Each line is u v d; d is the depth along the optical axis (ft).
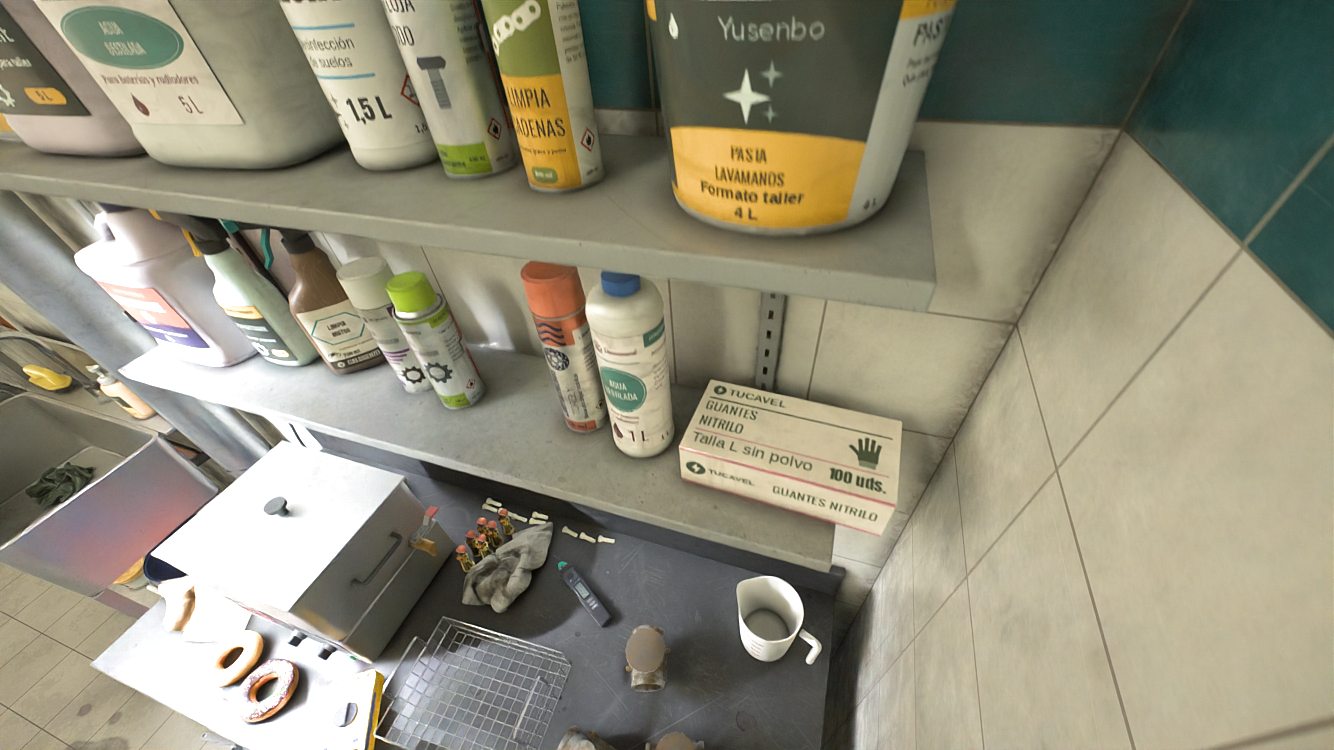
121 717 5.523
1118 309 1.143
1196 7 1.062
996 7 1.188
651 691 3.036
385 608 3.197
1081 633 1.051
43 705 5.654
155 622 3.512
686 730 2.881
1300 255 0.716
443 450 2.191
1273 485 0.697
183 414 4.175
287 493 3.089
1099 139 1.302
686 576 3.559
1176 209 1.011
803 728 2.859
